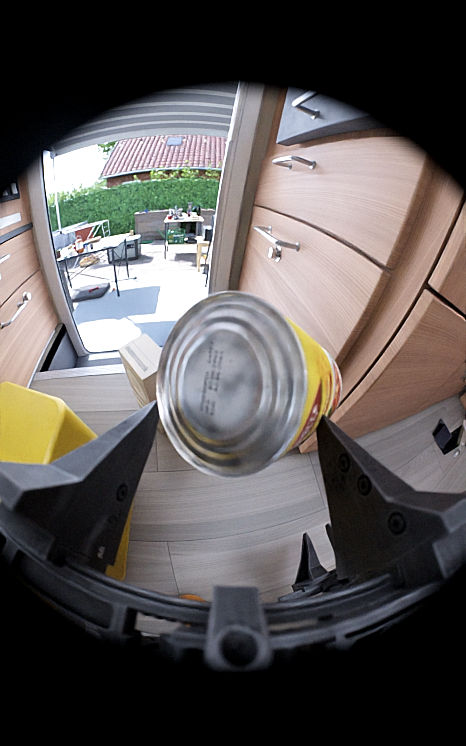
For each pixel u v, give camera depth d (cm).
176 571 25.2
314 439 33.0
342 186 15.1
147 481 36.5
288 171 24.3
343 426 30.0
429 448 48.9
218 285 66.3
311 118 10.0
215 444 8.3
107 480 5.5
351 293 20.0
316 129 10.9
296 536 32.7
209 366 8.7
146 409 8.6
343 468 6.9
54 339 56.1
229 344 8.2
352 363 23.5
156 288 241.5
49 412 15.3
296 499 38.3
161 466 39.2
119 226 394.1
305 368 6.1
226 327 8.2
